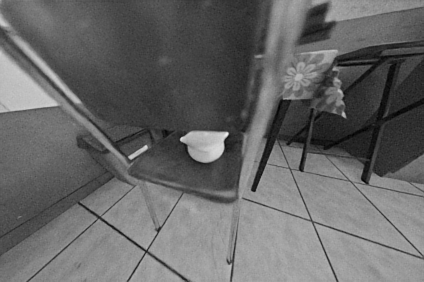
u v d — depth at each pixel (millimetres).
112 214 577
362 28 659
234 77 96
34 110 467
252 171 824
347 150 1005
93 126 222
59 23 100
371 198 615
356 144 934
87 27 95
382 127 662
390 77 649
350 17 654
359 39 685
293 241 460
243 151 136
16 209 464
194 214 565
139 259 425
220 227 511
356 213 548
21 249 461
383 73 724
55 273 399
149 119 155
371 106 830
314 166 853
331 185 697
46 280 385
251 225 515
